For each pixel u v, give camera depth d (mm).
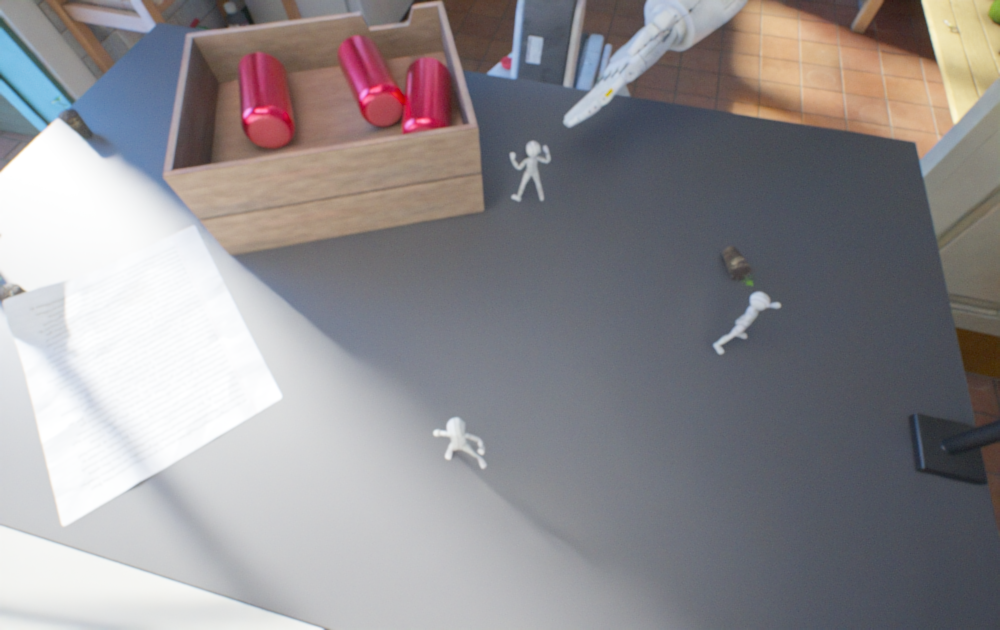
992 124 772
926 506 482
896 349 565
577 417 528
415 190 607
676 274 617
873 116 1850
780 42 2079
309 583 452
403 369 556
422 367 557
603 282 612
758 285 608
